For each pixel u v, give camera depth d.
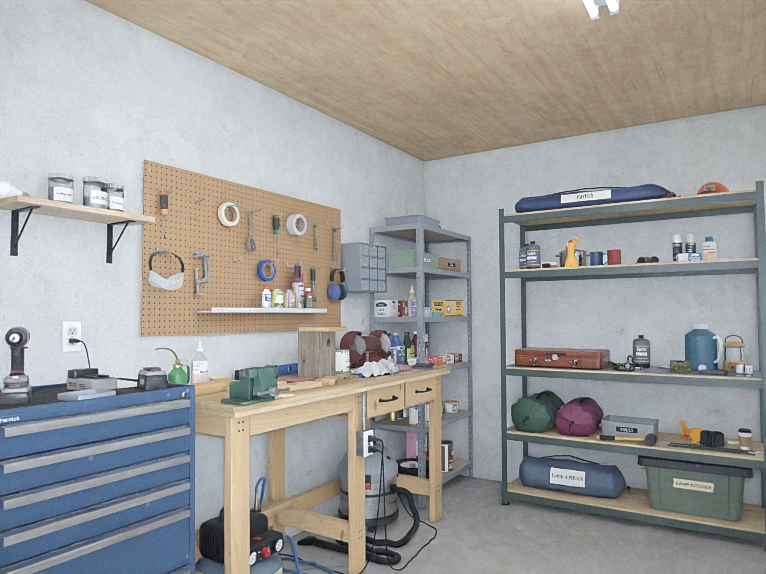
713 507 2.947
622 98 3.121
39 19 1.967
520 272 3.504
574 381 3.742
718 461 2.882
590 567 2.616
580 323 3.733
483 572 2.580
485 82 2.909
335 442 3.365
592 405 3.493
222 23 2.297
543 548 2.840
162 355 2.369
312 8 2.191
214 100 2.645
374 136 3.795
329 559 2.730
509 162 4.044
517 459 3.937
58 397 1.664
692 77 2.833
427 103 3.201
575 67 2.727
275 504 2.758
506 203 4.046
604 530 3.065
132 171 2.271
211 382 2.292
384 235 3.875
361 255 3.388
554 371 3.367
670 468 3.018
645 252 3.528
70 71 2.060
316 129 3.293
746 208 3.222
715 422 3.283
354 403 2.573
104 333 2.151
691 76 2.821
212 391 2.241
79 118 2.087
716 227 3.316
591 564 2.647
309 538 2.912
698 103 3.188
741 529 2.814
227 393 2.236
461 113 3.363
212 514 2.566
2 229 1.853
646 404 3.494
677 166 3.442
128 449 1.726
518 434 3.474
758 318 3.148
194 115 2.543
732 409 3.238
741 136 3.258
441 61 2.664
